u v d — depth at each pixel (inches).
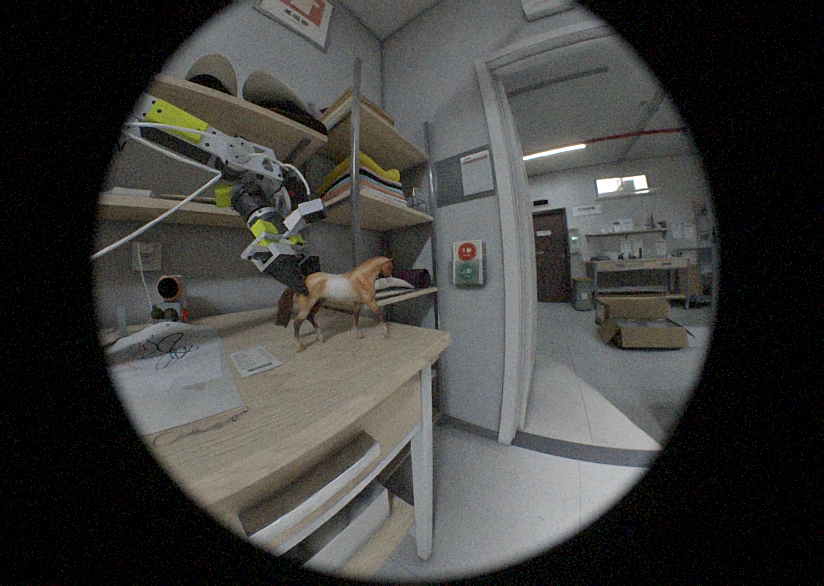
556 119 83.67
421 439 12.76
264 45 22.53
